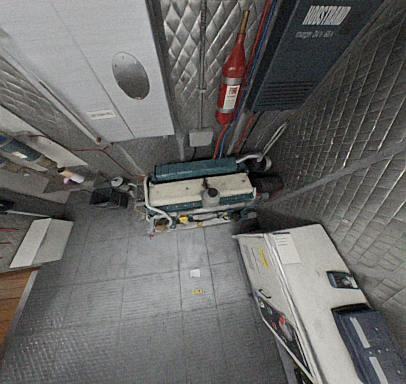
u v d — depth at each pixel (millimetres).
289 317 594
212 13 384
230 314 1148
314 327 527
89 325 1121
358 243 591
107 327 1113
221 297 1217
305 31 388
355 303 562
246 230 1550
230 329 1094
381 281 520
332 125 636
